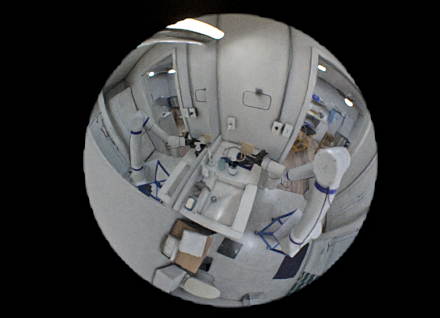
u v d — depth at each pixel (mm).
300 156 2237
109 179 147
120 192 203
